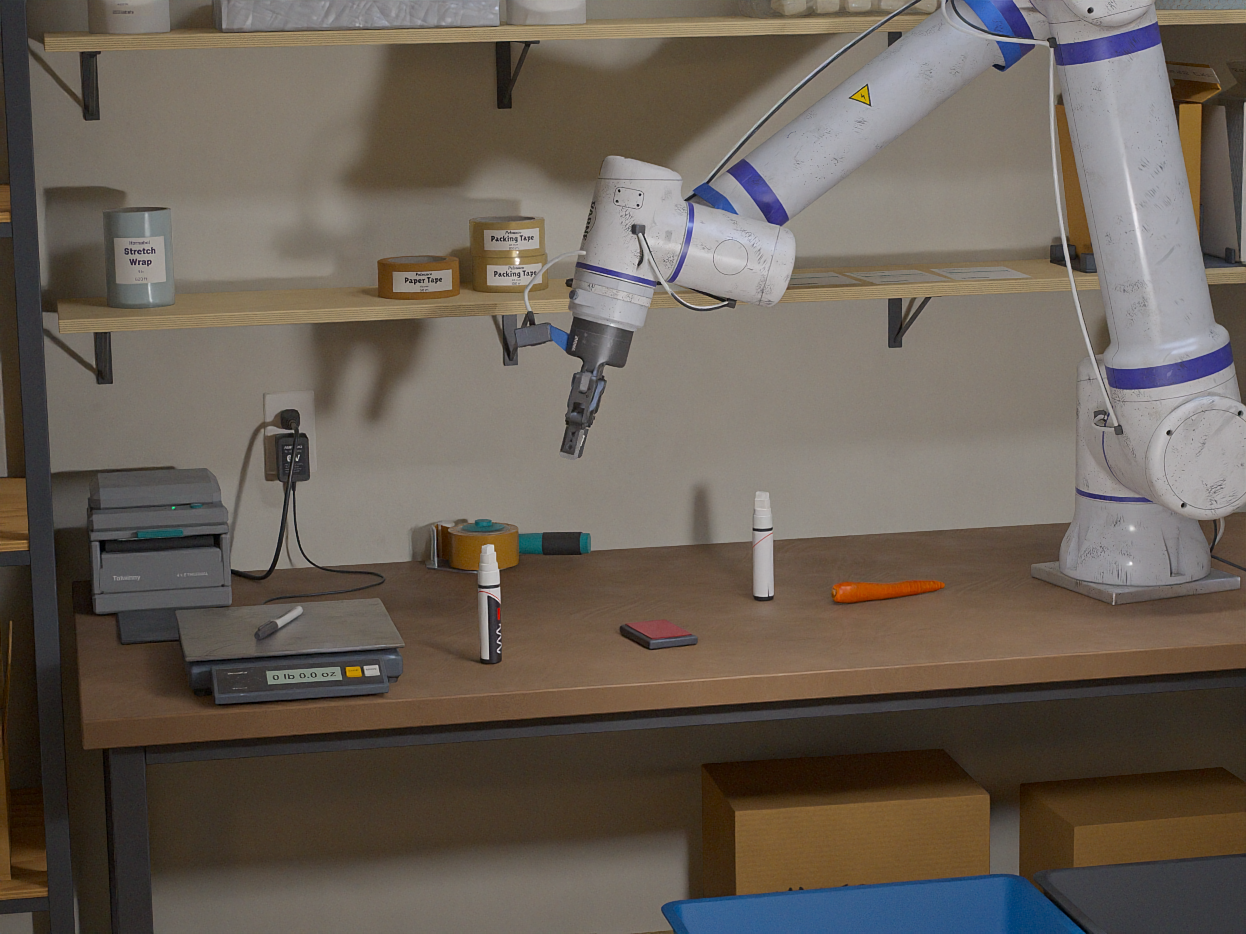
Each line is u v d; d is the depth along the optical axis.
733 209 3.569
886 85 3.619
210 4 3.928
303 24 3.676
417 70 3.999
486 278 3.930
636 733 4.224
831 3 3.867
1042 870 3.952
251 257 3.997
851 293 3.927
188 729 3.300
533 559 4.092
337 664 3.374
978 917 3.923
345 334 4.041
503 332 4.079
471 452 4.105
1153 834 4.074
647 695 3.402
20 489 3.870
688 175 4.100
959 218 4.190
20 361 3.489
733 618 3.713
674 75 4.072
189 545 3.805
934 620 3.682
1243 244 4.062
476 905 4.220
